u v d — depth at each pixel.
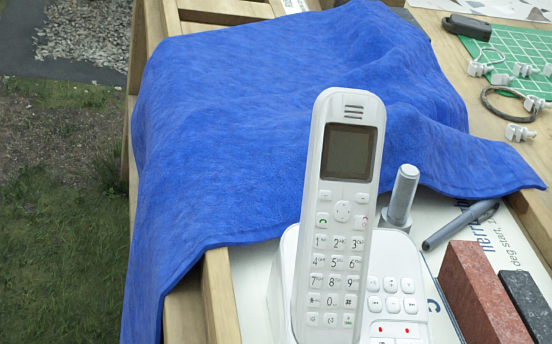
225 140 0.727
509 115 0.999
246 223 0.656
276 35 0.986
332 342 0.564
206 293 0.610
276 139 0.720
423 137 0.761
